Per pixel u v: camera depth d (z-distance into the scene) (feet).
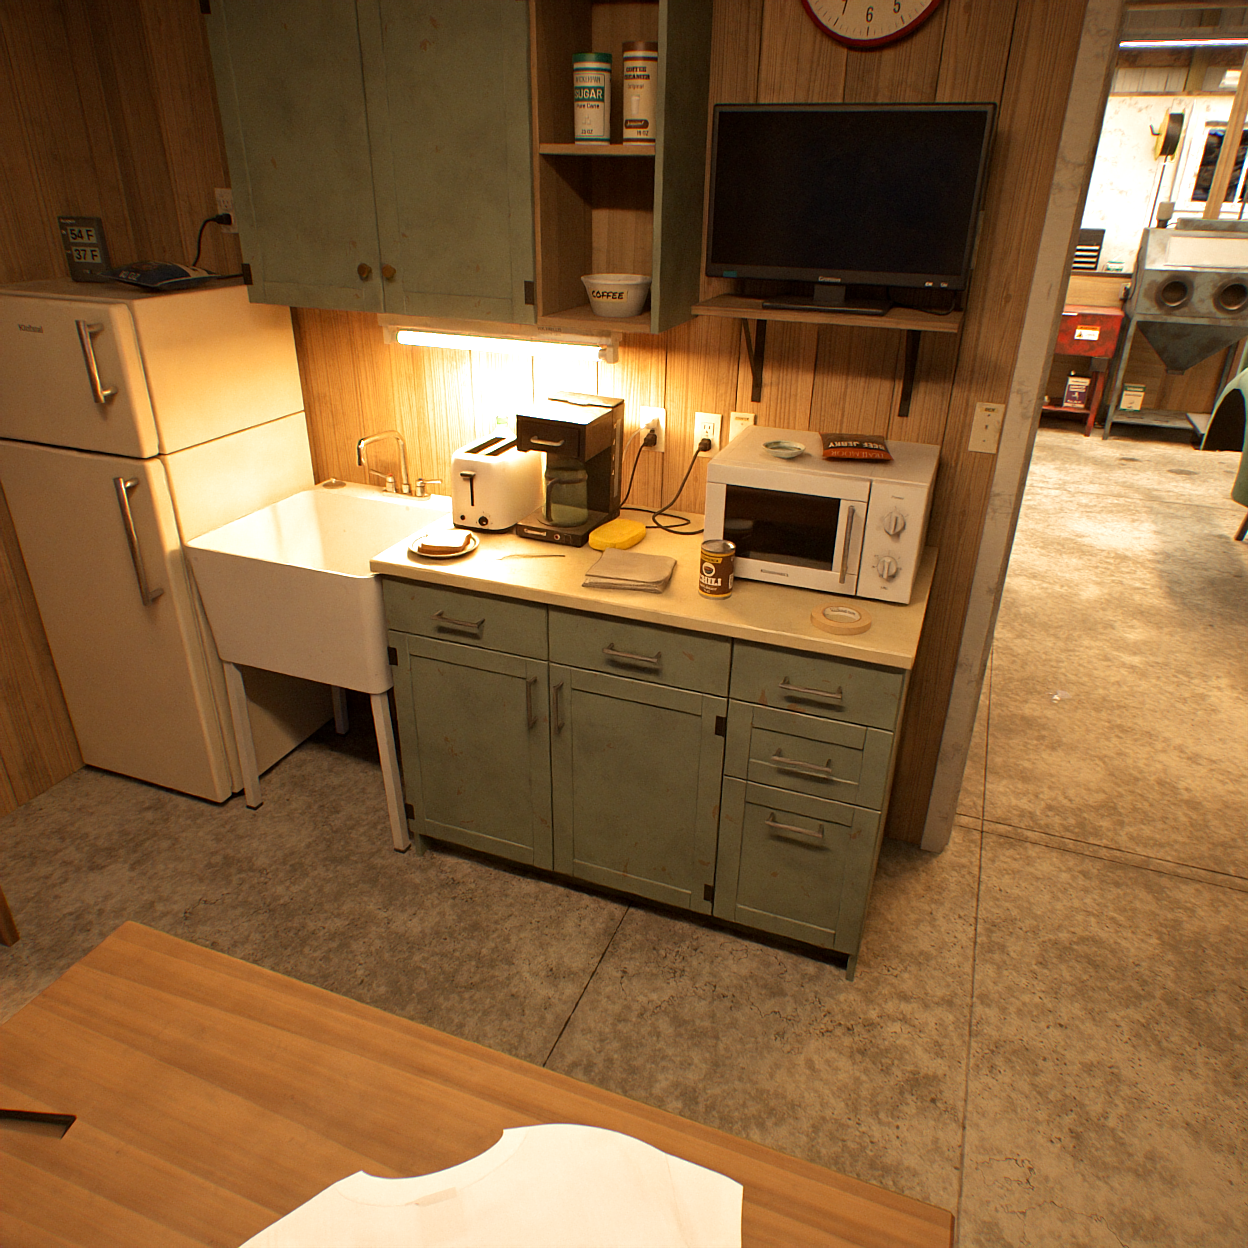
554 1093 3.612
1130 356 23.288
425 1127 3.475
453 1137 3.441
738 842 7.018
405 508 8.809
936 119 5.846
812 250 6.421
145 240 9.086
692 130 6.566
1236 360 22.522
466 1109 3.544
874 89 6.382
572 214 7.062
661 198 6.239
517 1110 3.544
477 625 6.892
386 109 6.599
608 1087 6.394
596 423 7.126
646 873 7.514
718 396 7.667
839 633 6.049
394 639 7.424
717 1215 3.194
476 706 7.430
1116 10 5.719
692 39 6.255
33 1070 3.664
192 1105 3.540
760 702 6.439
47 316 7.159
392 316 7.470
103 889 8.047
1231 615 13.546
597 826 7.495
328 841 8.670
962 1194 5.764
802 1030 6.848
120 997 3.991
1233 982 7.330
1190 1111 6.306
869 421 7.313
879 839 7.478
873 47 6.242
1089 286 22.985
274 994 4.020
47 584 8.504
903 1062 6.616
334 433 9.226
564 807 7.512
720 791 6.892
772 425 7.605
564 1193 3.253
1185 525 17.059
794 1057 6.637
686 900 7.452
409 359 8.573
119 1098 3.561
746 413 7.629
